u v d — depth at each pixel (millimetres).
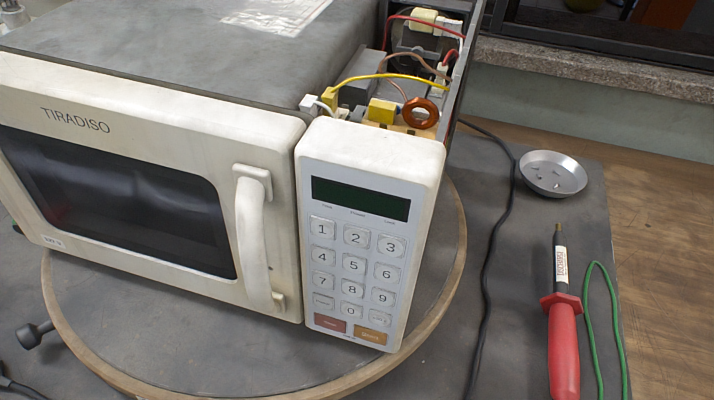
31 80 356
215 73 400
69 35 436
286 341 491
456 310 582
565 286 578
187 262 472
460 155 808
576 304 553
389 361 486
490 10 907
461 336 557
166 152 357
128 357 470
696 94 742
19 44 419
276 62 419
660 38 852
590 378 527
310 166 320
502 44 802
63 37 432
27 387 476
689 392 525
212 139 332
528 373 528
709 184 791
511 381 520
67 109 357
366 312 427
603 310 594
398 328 429
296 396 455
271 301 396
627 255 668
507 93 857
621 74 755
